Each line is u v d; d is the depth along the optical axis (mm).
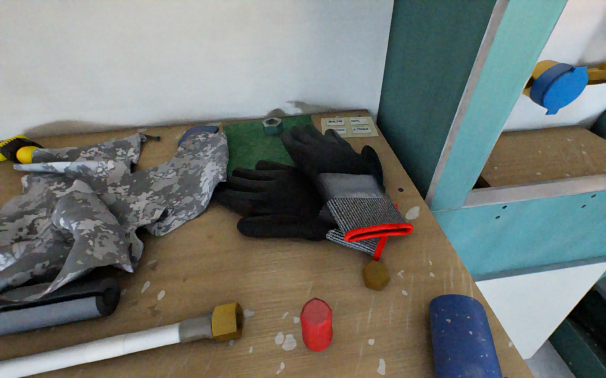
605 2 506
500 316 705
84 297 261
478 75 277
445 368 193
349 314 255
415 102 417
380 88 559
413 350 231
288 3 436
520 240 527
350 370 221
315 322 192
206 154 446
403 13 424
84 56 446
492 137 335
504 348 230
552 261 617
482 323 207
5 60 434
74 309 236
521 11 239
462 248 515
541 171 564
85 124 522
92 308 238
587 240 569
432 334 221
